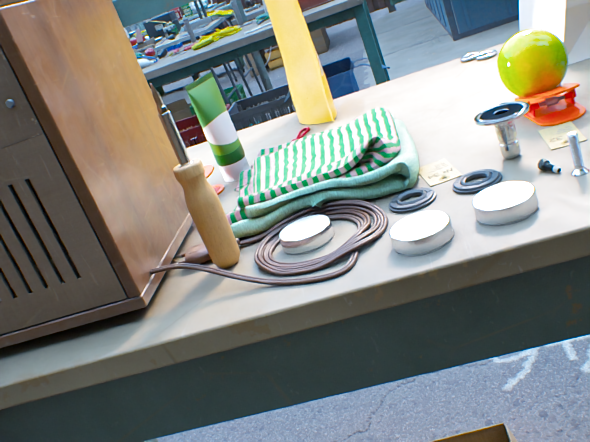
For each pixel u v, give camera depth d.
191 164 0.604
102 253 0.577
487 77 0.928
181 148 0.603
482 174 0.625
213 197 0.618
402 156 0.678
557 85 0.721
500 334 0.589
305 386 0.627
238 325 0.541
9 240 0.578
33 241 0.577
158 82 2.558
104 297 0.594
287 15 0.964
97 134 0.597
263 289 0.575
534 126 0.700
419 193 0.636
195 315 0.575
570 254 0.495
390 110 0.946
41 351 0.618
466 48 4.658
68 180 0.554
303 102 1.018
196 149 1.147
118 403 0.651
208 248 0.633
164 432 0.661
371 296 0.521
